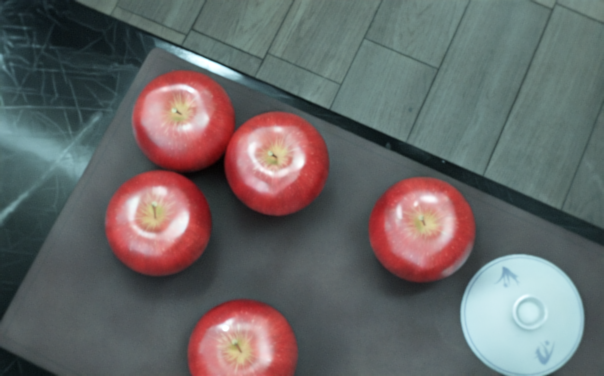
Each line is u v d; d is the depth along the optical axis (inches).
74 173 28.25
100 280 27.25
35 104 28.85
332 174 28.10
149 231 24.84
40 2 29.77
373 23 65.48
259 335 24.18
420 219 24.44
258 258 27.42
